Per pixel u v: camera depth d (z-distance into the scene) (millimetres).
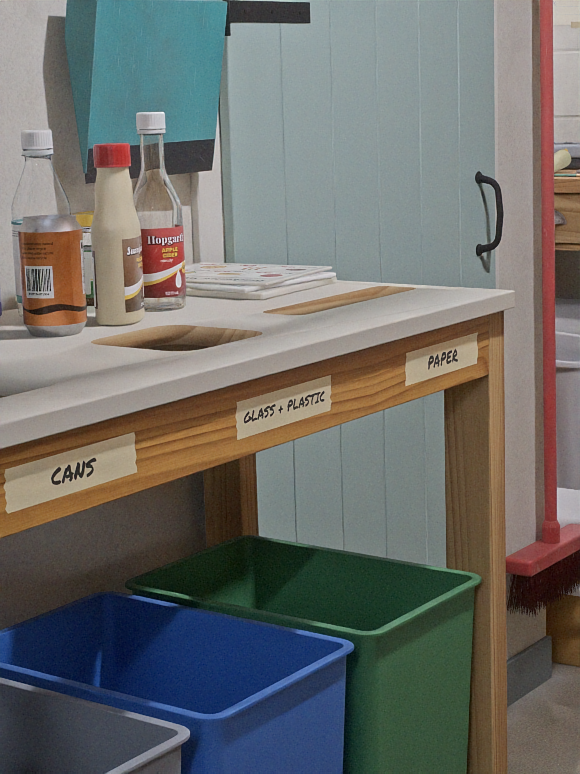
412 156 2554
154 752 1485
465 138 2681
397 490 2602
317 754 1721
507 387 2944
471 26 2666
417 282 2598
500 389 1954
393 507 2597
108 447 1394
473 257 2736
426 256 2613
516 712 3002
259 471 2297
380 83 2463
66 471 1354
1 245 1906
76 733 1616
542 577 2961
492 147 2756
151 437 1439
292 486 2366
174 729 1538
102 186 1742
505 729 2038
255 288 1929
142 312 1783
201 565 2098
